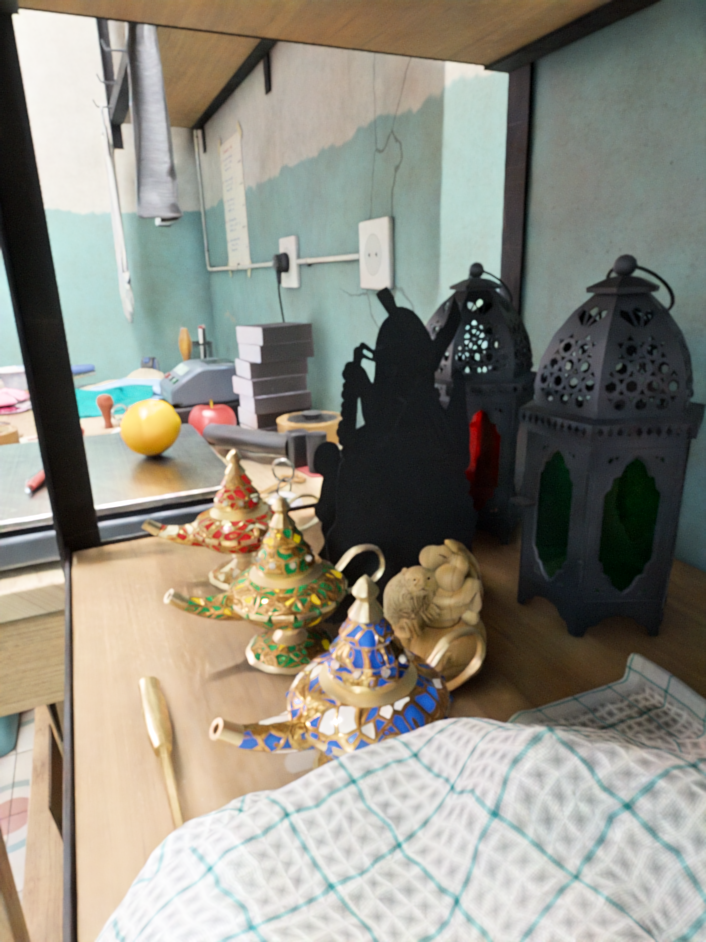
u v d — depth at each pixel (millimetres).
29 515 565
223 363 1056
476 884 137
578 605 340
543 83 491
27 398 1436
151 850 224
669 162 402
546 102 491
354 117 795
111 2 372
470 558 304
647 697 292
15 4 364
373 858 149
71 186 1561
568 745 144
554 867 132
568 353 323
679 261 406
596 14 402
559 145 485
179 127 1624
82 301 1641
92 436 848
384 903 138
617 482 399
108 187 1452
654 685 290
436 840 152
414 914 136
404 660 233
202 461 717
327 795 163
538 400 343
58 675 623
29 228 408
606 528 411
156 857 183
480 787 149
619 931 115
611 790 135
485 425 517
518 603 383
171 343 1761
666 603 378
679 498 325
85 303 1645
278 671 320
